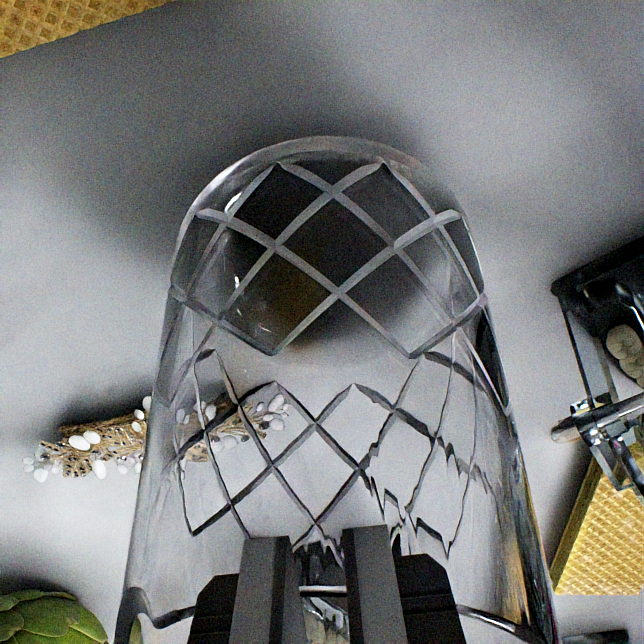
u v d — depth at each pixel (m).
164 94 0.239
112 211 0.271
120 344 0.314
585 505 0.339
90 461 0.349
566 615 0.421
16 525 0.413
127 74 0.236
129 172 0.259
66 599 0.437
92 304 0.301
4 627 0.400
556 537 0.373
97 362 0.323
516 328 0.288
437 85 0.228
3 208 0.275
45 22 0.214
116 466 0.369
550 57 0.218
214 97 0.238
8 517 0.408
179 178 0.259
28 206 0.273
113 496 0.386
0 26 0.216
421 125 0.237
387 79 0.228
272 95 0.236
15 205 0.273
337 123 0.240
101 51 0.232
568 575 0.372
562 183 0.245
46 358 0.324
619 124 0.229
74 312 0.305
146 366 0.321
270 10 0.218
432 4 0.212
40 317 0.309
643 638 0.431
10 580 0.454
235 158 0.252
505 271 0.271
